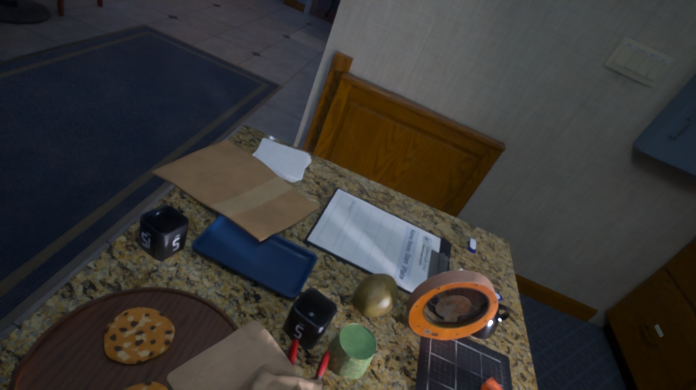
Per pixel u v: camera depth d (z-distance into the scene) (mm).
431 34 1617
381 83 1767
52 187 1643
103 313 544
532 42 1552
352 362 585
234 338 576
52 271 1370
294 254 766
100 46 2669
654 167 1696
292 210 863
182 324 570
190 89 2646
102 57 2571
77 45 2578
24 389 449
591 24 1479
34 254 1395
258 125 2593
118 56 2651
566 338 2031
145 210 1720
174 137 2186
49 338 497
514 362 753
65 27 2704
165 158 2025
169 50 2981
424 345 707
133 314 546
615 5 1433
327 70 1790
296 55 3844
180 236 658
